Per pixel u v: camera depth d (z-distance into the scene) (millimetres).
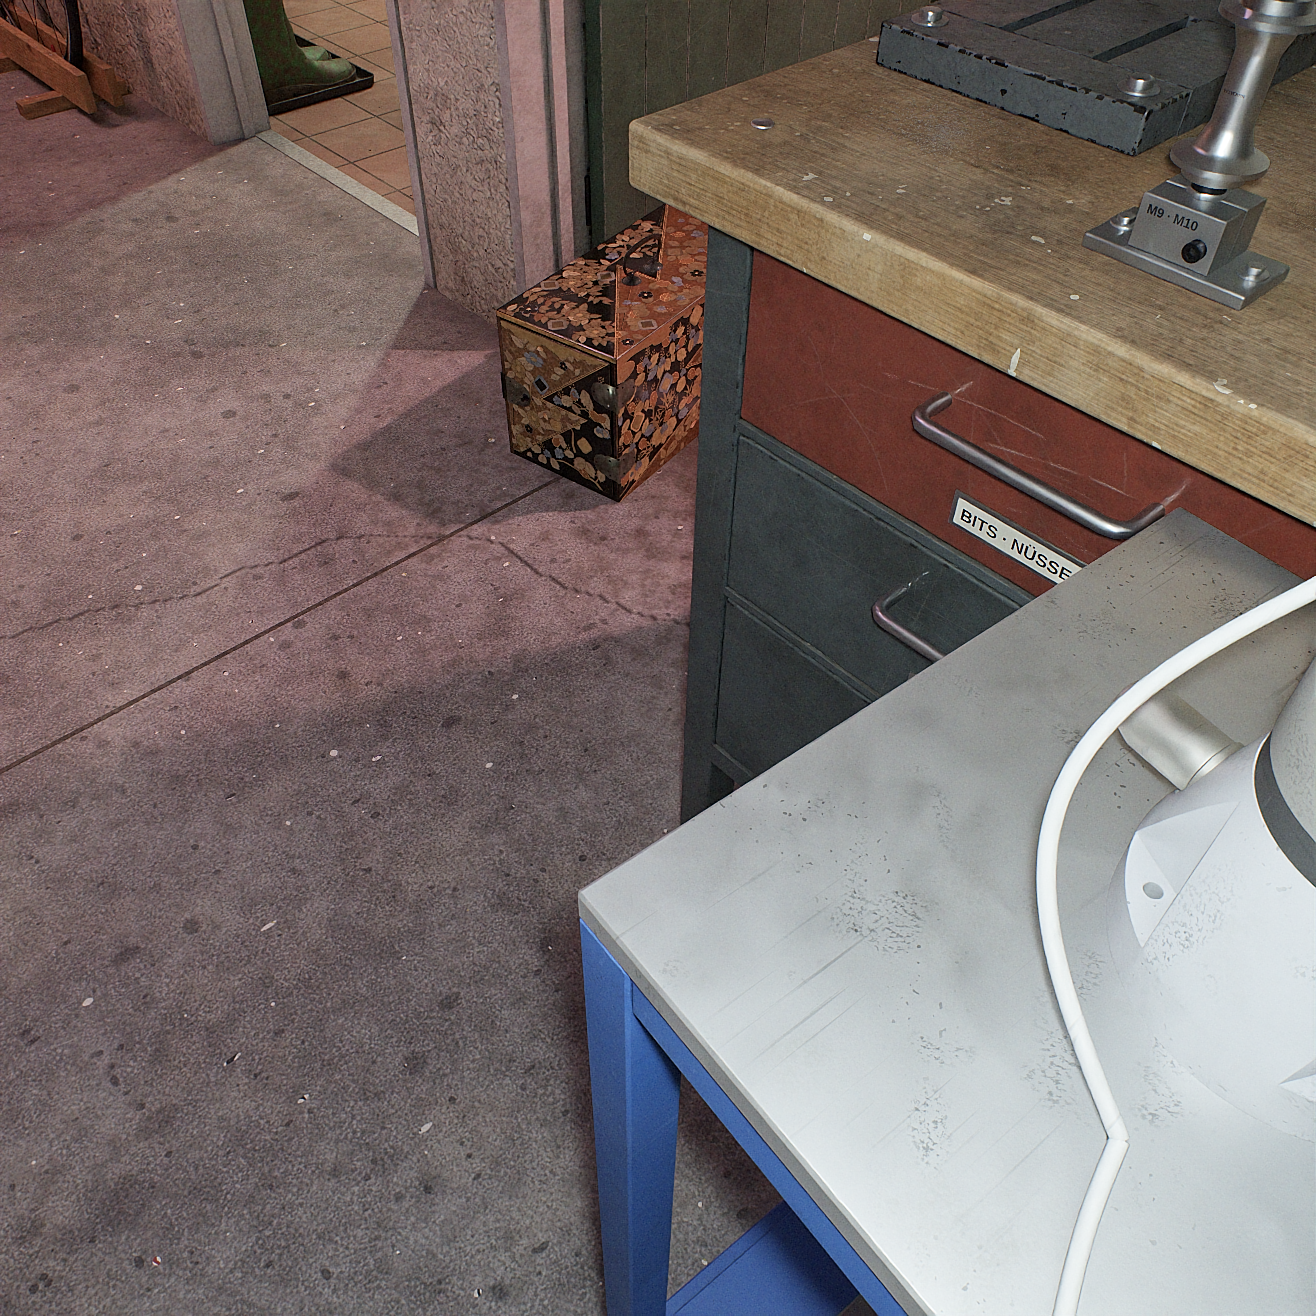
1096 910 399
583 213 2089
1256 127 714
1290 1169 339
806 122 708
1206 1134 345
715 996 374
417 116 2086
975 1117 348
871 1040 364
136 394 2067
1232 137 533
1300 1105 334
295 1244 1091
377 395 2077
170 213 2559
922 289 601
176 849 1396
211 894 1354
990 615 738
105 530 1806
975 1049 363
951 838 418
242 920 1330
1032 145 689
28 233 2483
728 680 1021
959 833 420
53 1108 1176
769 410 801
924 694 467
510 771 1488
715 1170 1144
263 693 1574
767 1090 353
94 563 1752
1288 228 619
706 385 839
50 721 1533
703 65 2034
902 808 427
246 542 1791
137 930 1319
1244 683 474
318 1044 1228
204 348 2176
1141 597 510
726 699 1040
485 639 1653
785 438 803
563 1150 1155
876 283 622
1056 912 343
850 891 402
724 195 675
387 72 3163
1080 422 616
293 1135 1161
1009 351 580
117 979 1277
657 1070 474
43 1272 1071
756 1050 361
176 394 2069
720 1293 869
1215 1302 314
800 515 832
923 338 668
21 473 1902
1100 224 602
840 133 697
